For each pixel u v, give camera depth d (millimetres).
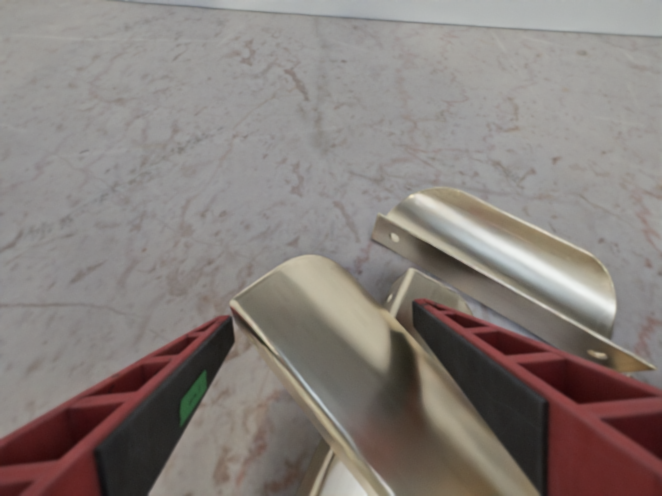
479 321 75
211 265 145
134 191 169
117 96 214
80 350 124
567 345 121
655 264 150
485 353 59
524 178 180
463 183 177
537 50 259
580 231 160
